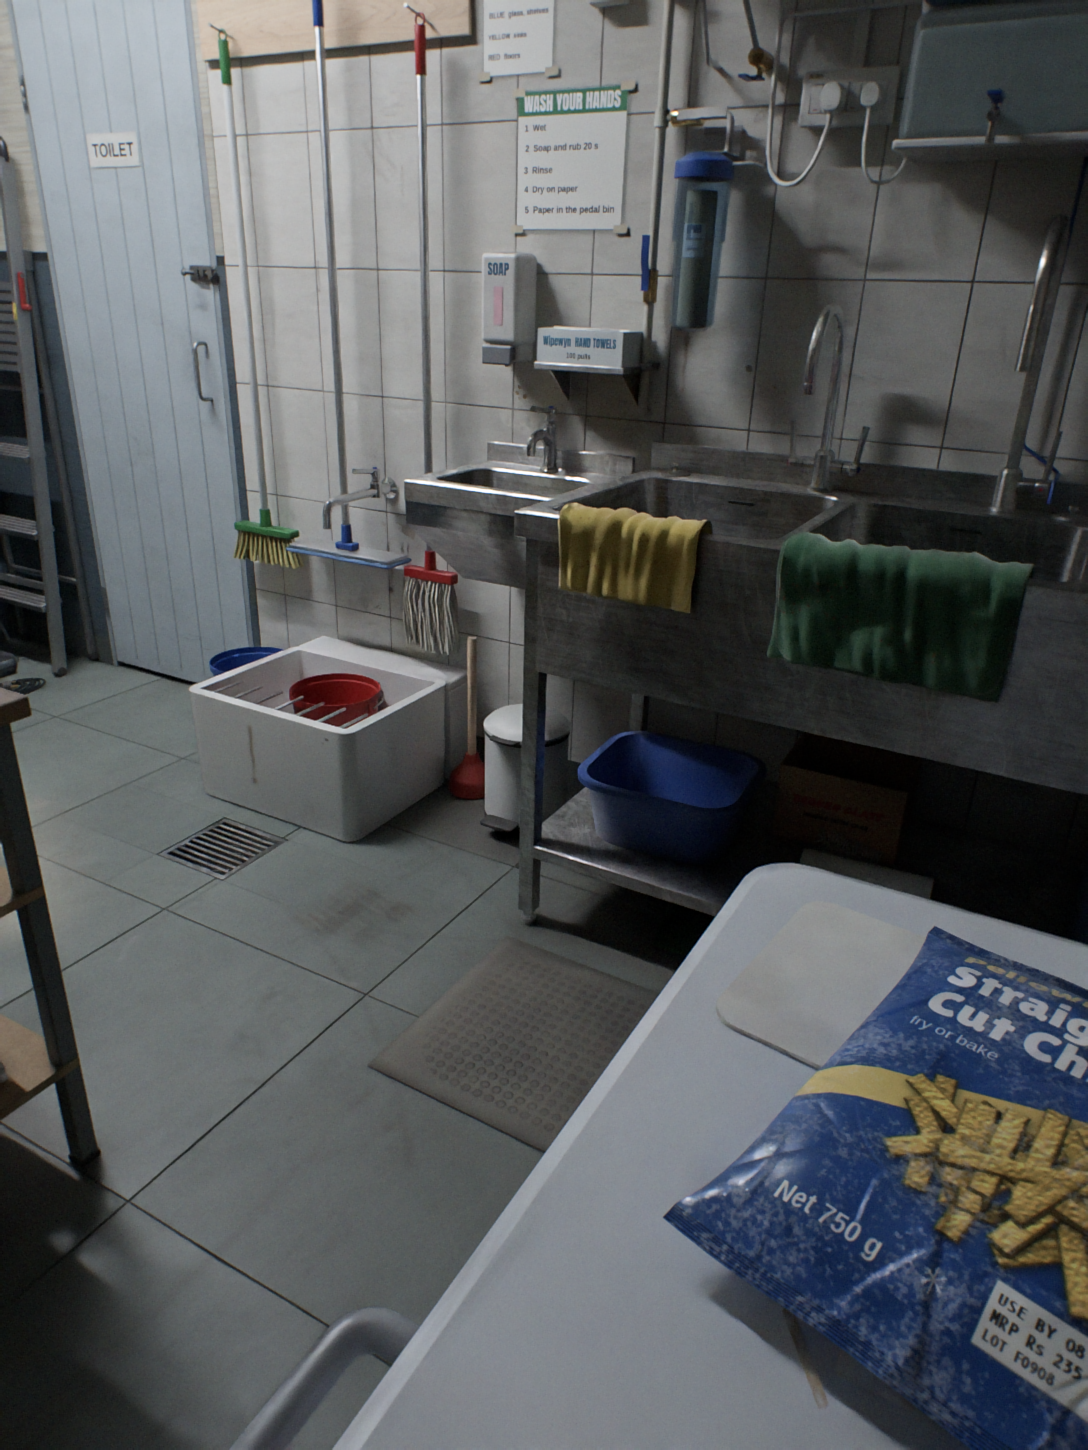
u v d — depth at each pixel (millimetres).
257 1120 1638
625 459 2305
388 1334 439
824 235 1957
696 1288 438
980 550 1916
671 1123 525
